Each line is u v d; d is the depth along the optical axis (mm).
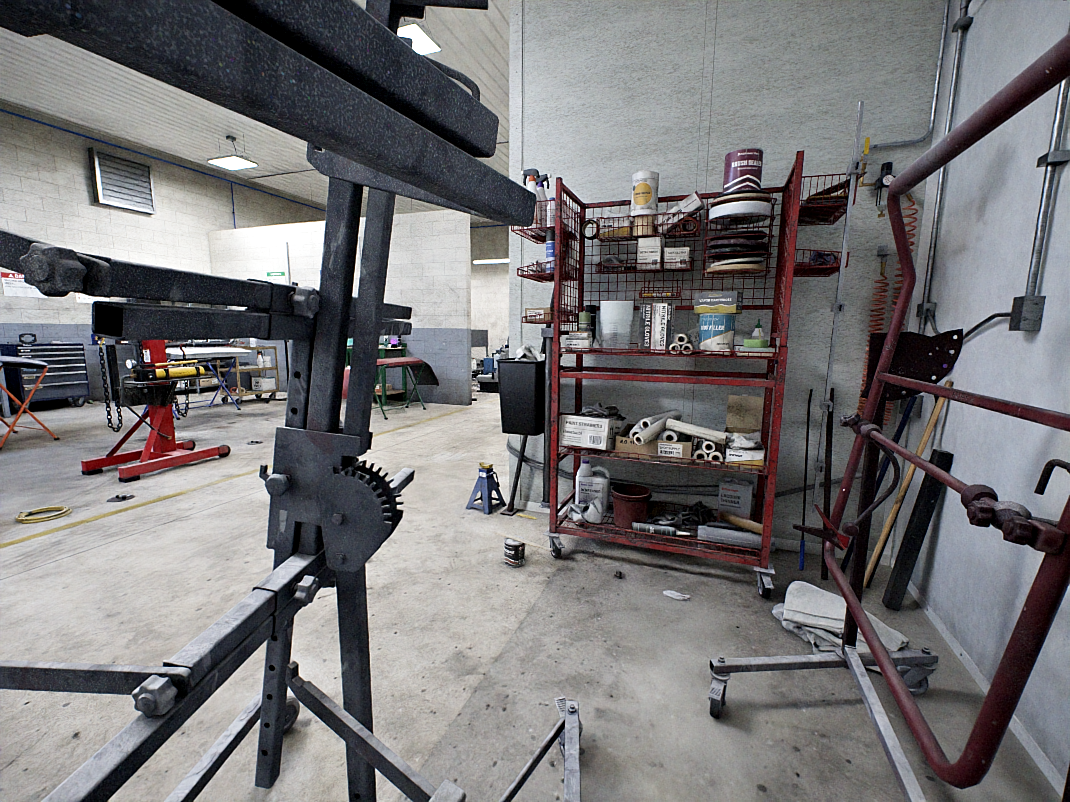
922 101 2150
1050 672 1299
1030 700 1369
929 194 2183
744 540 2209
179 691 513
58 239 7013
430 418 6403
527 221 448
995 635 1552
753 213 2088
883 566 2437
